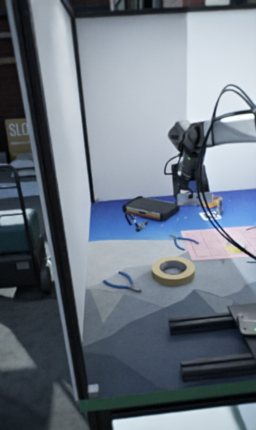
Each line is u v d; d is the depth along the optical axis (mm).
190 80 1505
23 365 1730
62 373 1671
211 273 1066
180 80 1501
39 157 487
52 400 1538
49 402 1530
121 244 1270
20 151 5355
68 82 1055
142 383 713
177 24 1414
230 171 1689
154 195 1703
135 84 1491
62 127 807
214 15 1413
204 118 1575
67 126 918
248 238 1254
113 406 699
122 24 1396
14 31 423
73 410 1487
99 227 1415
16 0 411
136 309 929
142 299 967
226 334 826
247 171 1696
